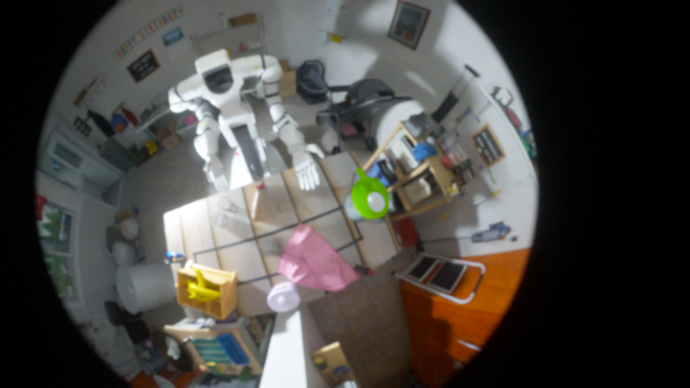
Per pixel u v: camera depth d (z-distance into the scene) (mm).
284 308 436
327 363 235
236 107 607
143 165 1833
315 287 567
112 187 1720
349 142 1770
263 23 889
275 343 312
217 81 450
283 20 1074
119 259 902
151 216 1461
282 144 1776
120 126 1112
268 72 471
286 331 383
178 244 657
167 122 1835
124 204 1545
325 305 1076
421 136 728
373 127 1502
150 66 854
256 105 2126
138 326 615
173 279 990
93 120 622
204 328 490
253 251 650
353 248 634
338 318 1002
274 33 1258
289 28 1221
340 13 754
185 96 423
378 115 1329
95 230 796
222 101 538
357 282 1143
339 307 1054
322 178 781
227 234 683
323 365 217
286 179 786
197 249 650
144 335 587
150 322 813
